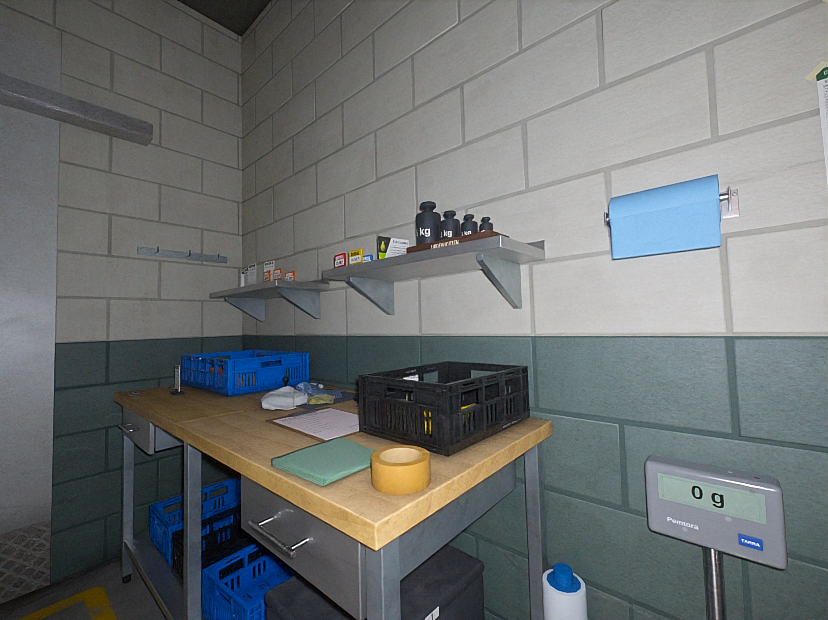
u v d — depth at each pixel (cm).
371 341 158.5
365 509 57.4
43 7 178.3
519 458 112.7
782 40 76.3
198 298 223.4
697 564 83.8
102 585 168.1
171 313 212.2
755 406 77.8
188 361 196.3
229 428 106.2
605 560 96.4
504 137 118.2
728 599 80.2
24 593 163.4
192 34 228.8
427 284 138.2
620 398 94.7
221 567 126.8
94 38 192.3
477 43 125.7
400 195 148.5
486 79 123.0
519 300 111.5
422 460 64.6
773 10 77.2
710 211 74.1
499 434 93.7
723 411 81.3
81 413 180.8
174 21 221.5
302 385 159.0
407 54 147.4
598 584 97.5
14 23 170.5
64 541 174.0
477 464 74.6
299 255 198.1
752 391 78.2
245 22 241.0
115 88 197.9
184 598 113.4
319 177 187.0
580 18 103.3
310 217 191.6
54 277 176.1
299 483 67.6
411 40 146.1
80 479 179.4
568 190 104.4
